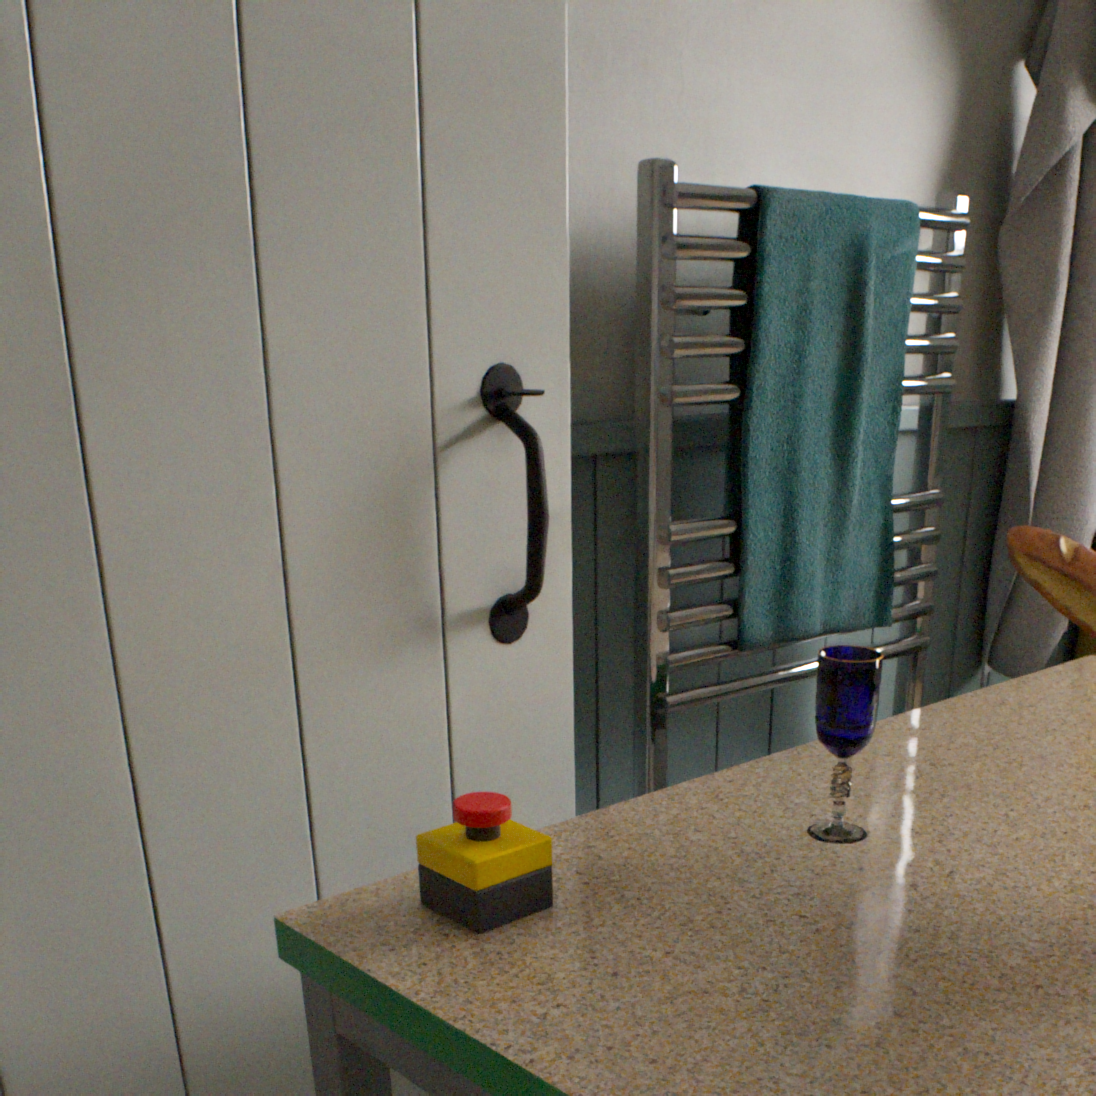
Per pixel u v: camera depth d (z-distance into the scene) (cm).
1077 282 160.4
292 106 86.8
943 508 172.6
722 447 142.7
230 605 97.3
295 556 99.5
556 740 123.9
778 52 129.7
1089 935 94.4
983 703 145.0
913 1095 75.5
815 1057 78.9
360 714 108.4
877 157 144.0
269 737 103.5
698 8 121.5
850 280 130.0
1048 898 99.8
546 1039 80.0
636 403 123.0
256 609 98.9
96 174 80.2
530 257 103.7
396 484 103.1
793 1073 77.3
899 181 147.6
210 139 84.1
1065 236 156.7
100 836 96.7
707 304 120.1
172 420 89.5
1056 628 179.4
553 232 104.3
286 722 104.0
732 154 130.6
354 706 107.8
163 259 85.0
